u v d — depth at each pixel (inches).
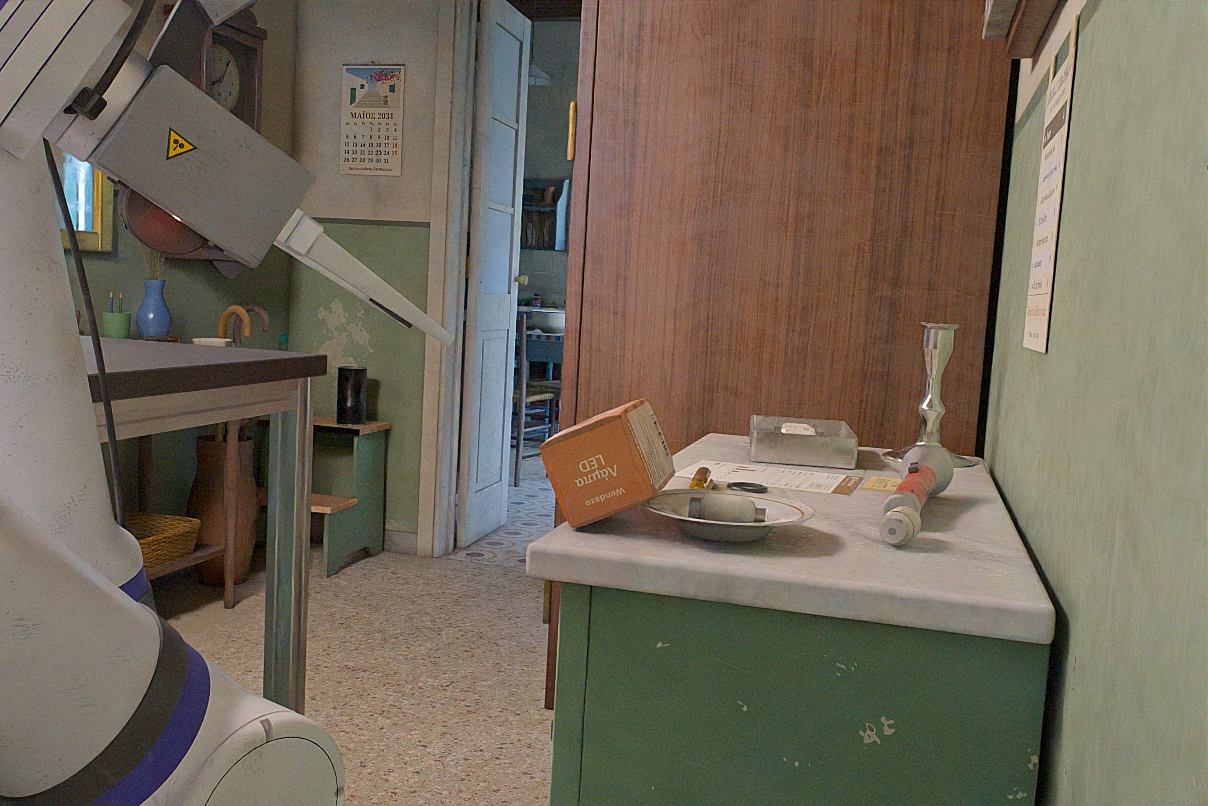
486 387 166.83
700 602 25.66
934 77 48.91
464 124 153.70
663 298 53.00
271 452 49.81
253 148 21.69
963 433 49.86
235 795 24.22
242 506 135.43
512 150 171.10
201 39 22.16
